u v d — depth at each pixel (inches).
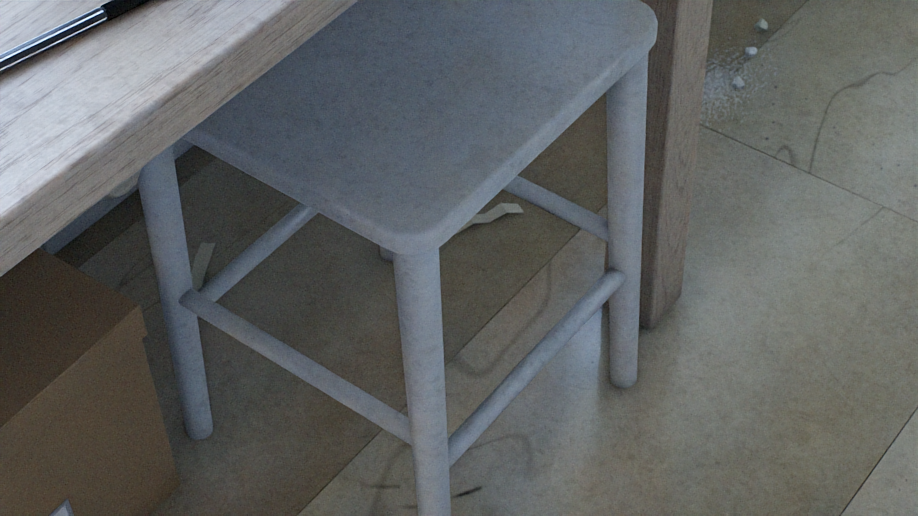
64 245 67.45
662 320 63.66
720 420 60.08
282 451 59.67
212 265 66.53
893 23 76.44
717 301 64.29
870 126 71.35
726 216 67.65
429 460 49.72
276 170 44.53
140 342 52.80
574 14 48.98
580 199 68.63
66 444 51.69
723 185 68.98
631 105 50.67
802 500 57.45
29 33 30.59
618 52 47.64
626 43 47.92
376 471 58.90
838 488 57.77
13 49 29.78
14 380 49.53
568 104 46.10
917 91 72.92
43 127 28.66
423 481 50.56
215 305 53.96
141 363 53.35
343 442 59.88
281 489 58.46
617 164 52.67
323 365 62.55
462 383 61.71
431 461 49.77
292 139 45.34
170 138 29.71
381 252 66.32
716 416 60.22
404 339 46.14
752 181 69.10
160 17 30.82
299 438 60.07
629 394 61.08
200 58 29.91
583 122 72.11
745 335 62.99
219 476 58.95
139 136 28.96
